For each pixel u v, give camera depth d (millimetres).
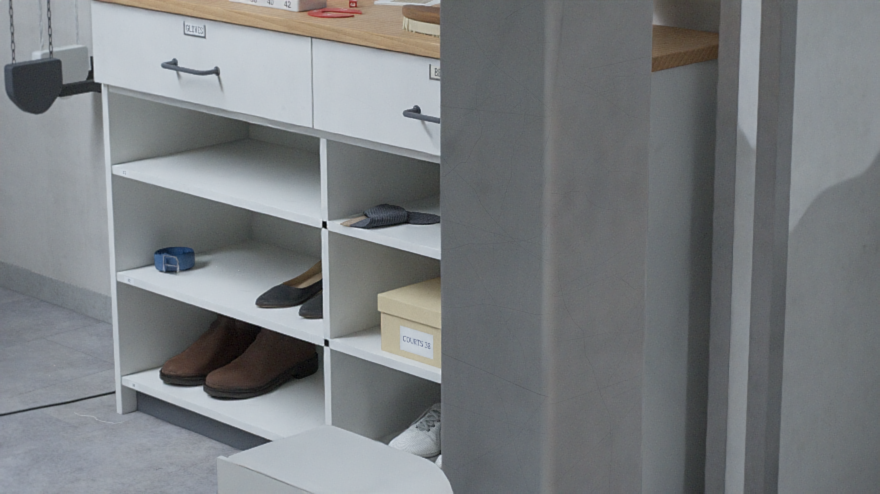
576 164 655
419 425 4016
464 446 698
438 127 3631
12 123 5285
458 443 700
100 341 5006
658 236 3557
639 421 702
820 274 3567
